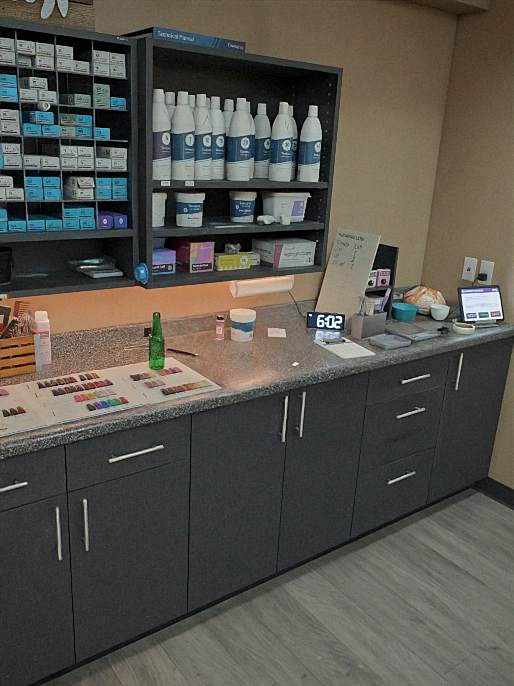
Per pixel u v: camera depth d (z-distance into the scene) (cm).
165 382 200.8
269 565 235.7
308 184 232.0
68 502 175.2
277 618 230.3
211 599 221.8
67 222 190.7
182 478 197.6
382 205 301.9
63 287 192.2
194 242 221.1
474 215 304.1
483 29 286.2
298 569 257.4
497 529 292.9
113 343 233.3
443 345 258.0
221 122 211.3
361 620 231.7
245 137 211.2
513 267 291.6
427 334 265.4
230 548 220.1
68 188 196.2
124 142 196.2
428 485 287.6
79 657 193.4
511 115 281.5
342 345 248.0
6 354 196.7
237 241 255.6
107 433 172.9
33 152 198.4
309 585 248.4
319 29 251.1
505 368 299.1
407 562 265.7
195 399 189.6
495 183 292.7
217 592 222.6
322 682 204.0
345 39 260.3
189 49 188.8
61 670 200.1
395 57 279.7
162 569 203.6
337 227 288.2
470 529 291.6
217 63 215.4
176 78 219.9
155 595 205.1
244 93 237.9
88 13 175.5
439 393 271.2
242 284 245.4
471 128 298.5
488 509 308.9
